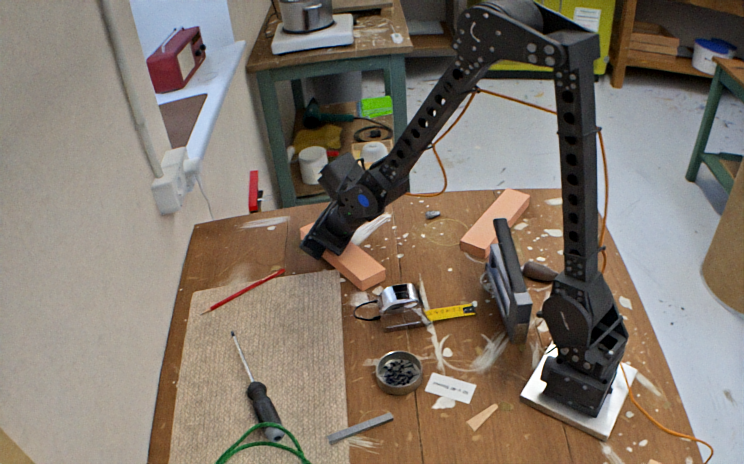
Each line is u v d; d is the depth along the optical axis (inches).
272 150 76.11
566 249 28.01
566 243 27.70
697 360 80.98
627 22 106.49
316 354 37.70
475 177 101.90
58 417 24.22
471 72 23.11
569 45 18.42
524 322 36.21
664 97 123.55
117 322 31.23
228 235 44.22
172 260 40.77
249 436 34.87
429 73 126.06
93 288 28.01
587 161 23.46
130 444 32.47
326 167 34.95
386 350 37.91
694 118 118.63
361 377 36.92
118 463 30.61
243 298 40.40
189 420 35.52
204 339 38.67
